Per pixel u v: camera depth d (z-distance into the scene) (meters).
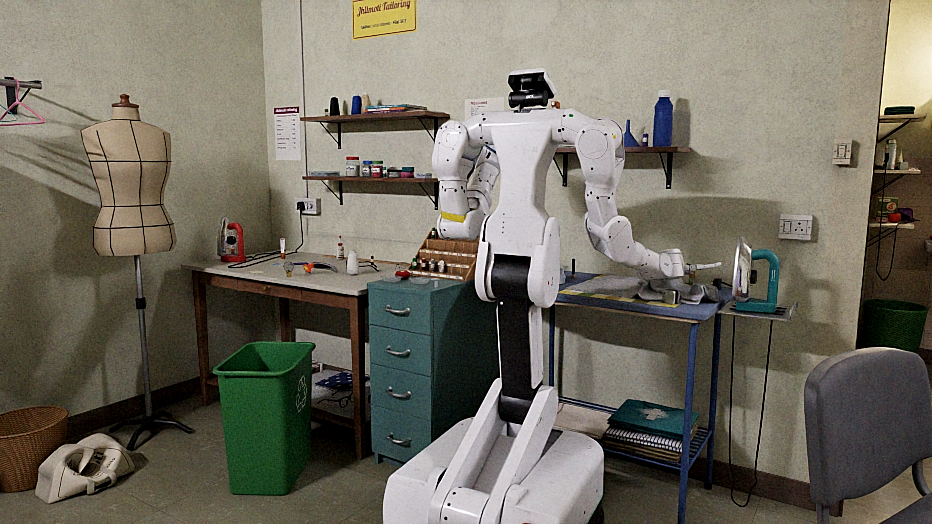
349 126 3.287
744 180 2.275
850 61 2.056
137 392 3.114
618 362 2.629
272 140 3.624
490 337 2.737
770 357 2.301
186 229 3.264
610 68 2.493
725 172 2.307
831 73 2.089
